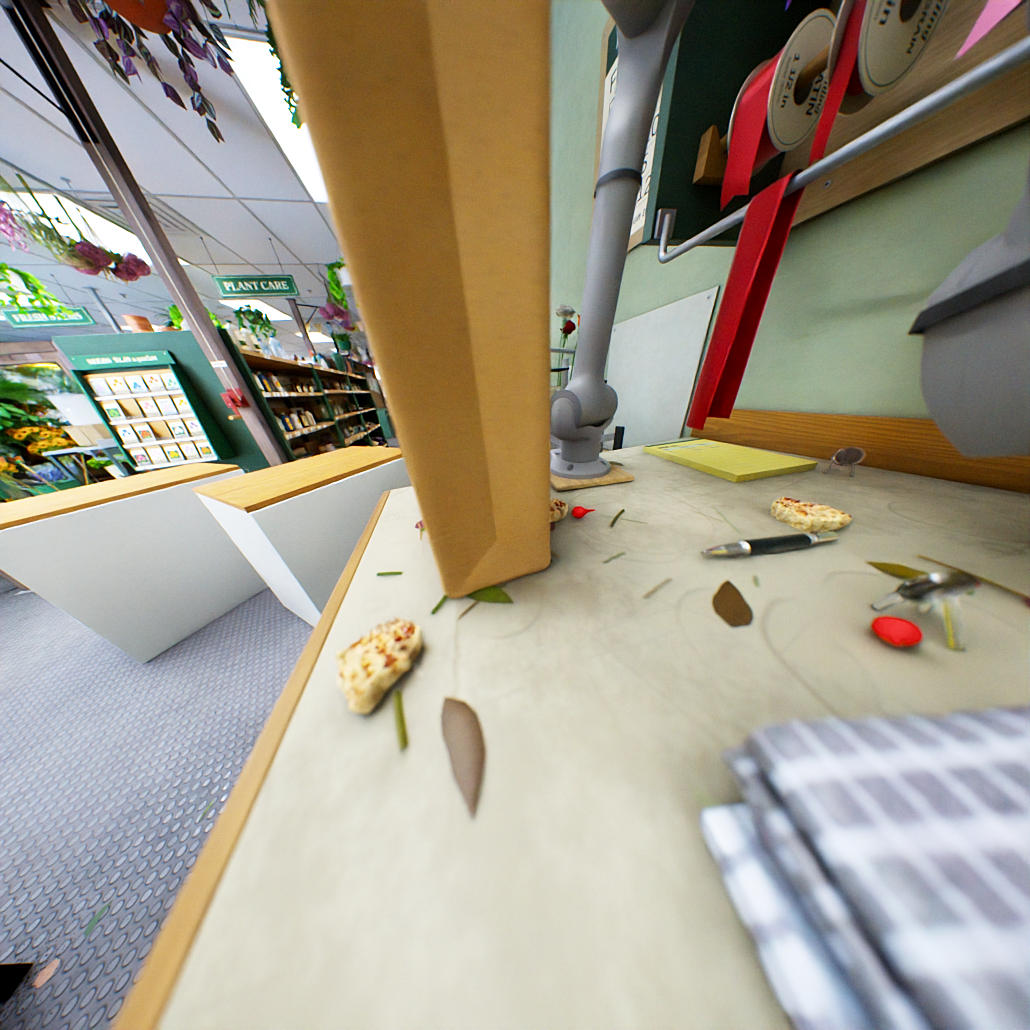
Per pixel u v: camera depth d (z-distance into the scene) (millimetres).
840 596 170
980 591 164
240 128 1559
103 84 1294
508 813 98
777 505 256
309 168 1859
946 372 141
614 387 807
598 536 261
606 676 139
